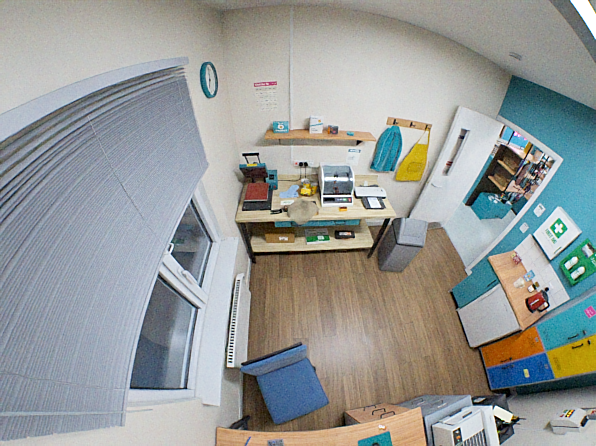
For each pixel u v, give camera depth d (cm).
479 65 116.7
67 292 21.8
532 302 99.2
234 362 118.4
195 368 86.4
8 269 9.7
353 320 199.2
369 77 145.4
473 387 123.5
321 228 254.0
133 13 29.5
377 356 169.4
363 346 178.1
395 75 141.9
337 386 150.2
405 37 113.4
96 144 30.8
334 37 119.5
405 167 213.2
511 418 50.2
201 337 102.1
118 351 32.6
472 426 53.6
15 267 11.0
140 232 50.8
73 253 25.4
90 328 25.8
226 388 113.0
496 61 100.1
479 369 136.5
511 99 125.7
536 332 83.7
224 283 130.0
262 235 250.6
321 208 193.8
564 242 80.3
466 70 124.9
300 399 112.1
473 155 187.3
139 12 31.7
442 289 219.1
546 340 70.6
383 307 208.4
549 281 97.7
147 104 48.7
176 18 53.1
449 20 65.1
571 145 68.0
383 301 213.7
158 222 61.2
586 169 57.2
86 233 29.6
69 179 24.0
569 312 56.6
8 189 10.0
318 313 205.6
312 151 203.5
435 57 122.5
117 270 39.0
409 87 149.3
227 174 163.9
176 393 62.0
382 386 146.4
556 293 86.5
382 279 234.7
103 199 35.2
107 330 30.7
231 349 124.2
